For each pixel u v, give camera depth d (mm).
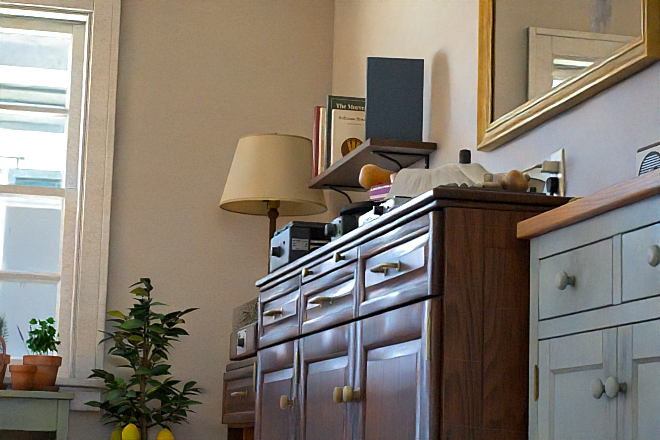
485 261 2748
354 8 5585
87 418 5467
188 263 5626
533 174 3753
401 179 3203
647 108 3154
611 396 2285
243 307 5652
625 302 2328
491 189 2781
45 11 5628
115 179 5604
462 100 4318
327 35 5868
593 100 3425
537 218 2624
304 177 5315
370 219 3275
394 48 5033
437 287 2739
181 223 5639
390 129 4586
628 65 3165
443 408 2698
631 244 2303
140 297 5568
